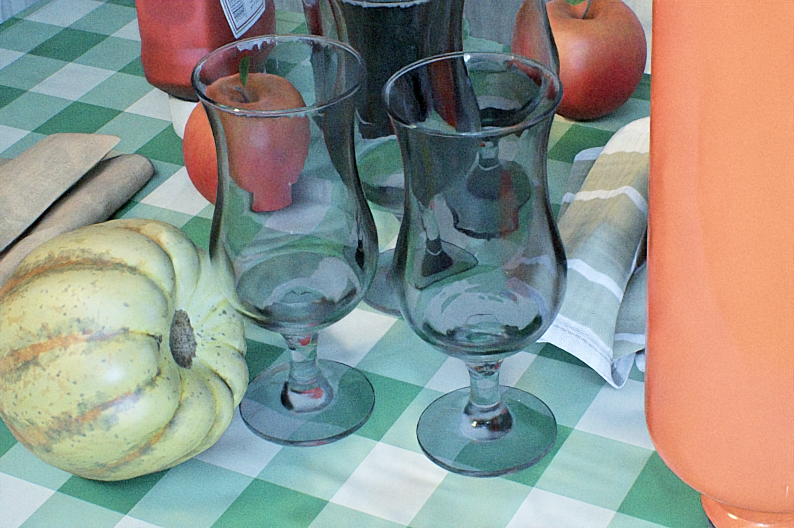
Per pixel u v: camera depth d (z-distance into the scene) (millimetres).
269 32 796
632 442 593
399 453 596
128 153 799
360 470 589
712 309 436
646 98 815
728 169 411
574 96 772
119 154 798
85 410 537
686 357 452
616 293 609
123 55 892
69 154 750
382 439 603
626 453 588
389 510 570
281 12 927
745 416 449
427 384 629
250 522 569
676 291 444
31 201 721
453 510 568
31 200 722
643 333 626
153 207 754
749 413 448
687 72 407
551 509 566
